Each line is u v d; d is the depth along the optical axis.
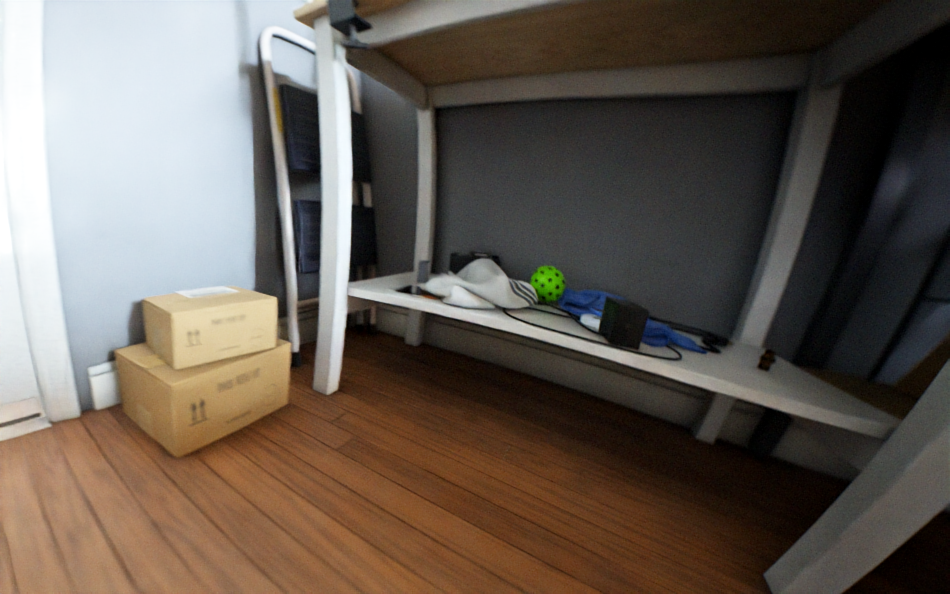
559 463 0.384
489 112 0.606
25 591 0.300
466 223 0.756
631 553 0.208
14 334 0.564
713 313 0.295
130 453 0.540
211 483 0.467
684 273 0.334
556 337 0.337
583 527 0.268
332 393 0.692
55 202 0.540
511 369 0.718
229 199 0.729
